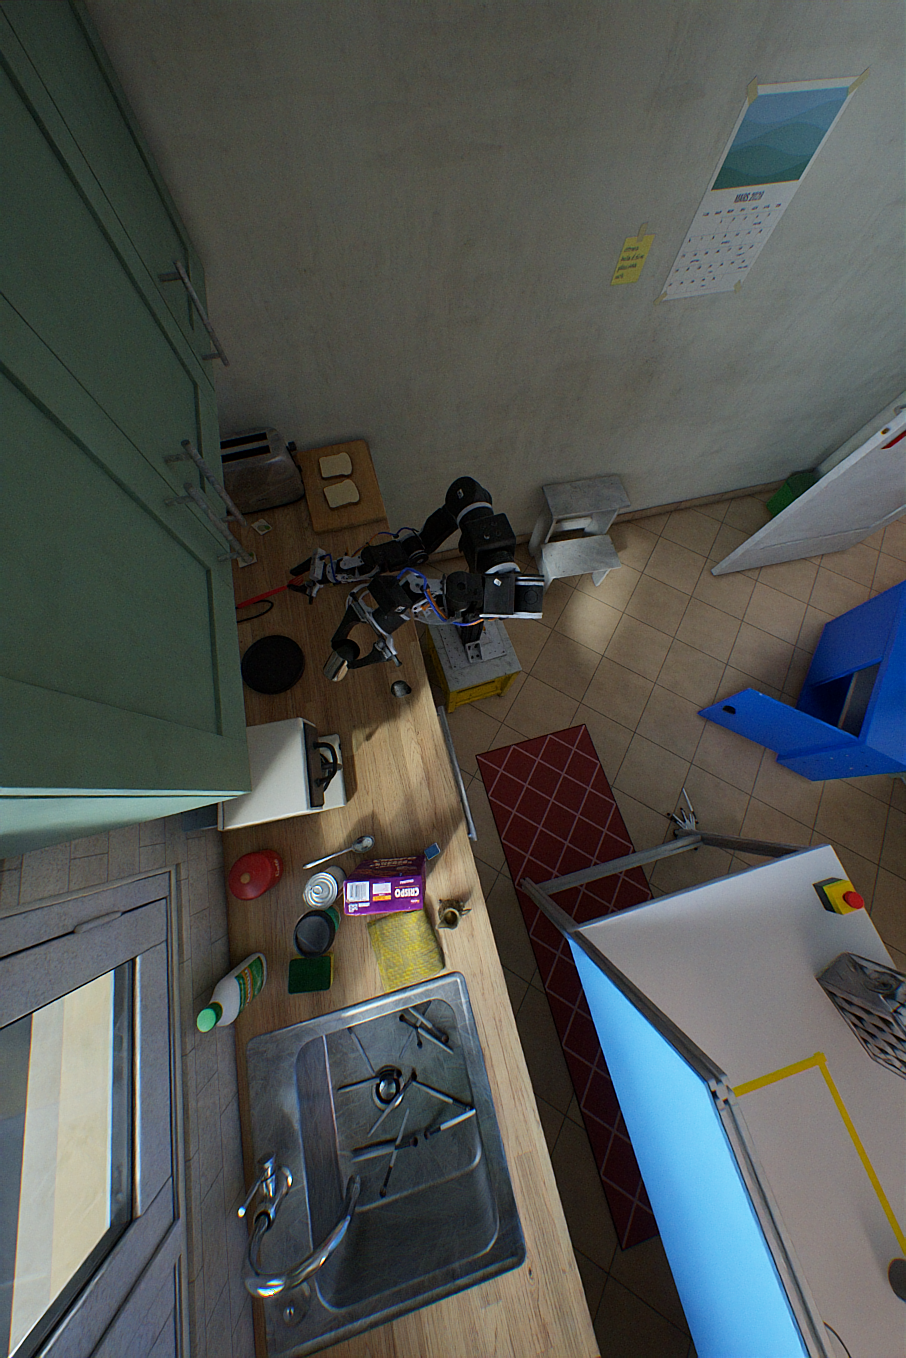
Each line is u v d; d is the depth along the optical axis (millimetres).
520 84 819
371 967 943
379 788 1080
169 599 478
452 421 1523
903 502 2047
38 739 267
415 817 1057
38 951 550
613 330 1354
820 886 1113
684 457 2091
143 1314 562
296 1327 749
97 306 475
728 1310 618
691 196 1066
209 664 537
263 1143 834
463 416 1515
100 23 651
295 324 1103
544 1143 845
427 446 1601
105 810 386
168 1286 620
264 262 969
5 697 252
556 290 1193
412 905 807
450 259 1058
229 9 667
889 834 1919
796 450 2296
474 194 953
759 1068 995
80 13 603
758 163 1037
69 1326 485
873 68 930
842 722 1798
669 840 1888
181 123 758
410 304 1130
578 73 825
